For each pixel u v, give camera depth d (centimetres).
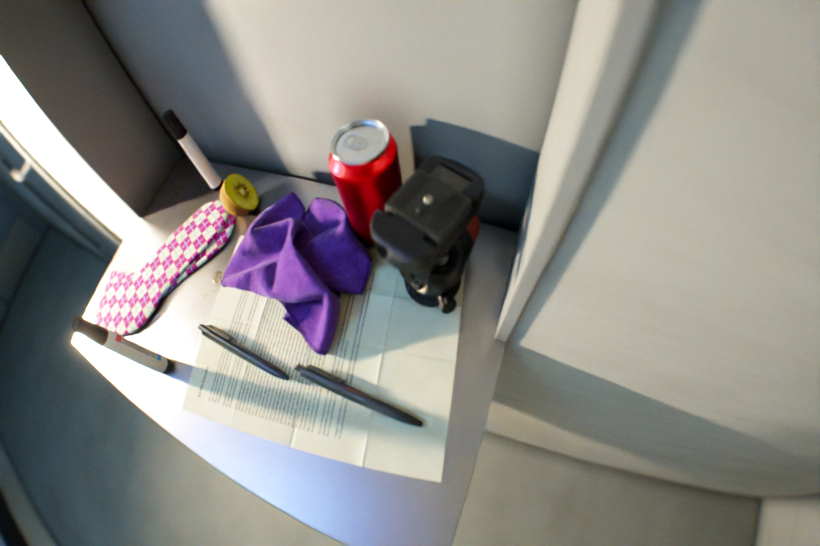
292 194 40.2
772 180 8.8
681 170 10.8
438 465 28.0
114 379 33.2
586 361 30.1
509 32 20.1
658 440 48.3
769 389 21.0
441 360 31.9
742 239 11.7
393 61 25.2
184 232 40.6
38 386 128.4
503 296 34.2
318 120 34.0
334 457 28.9
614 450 69.2
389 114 30.4
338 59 26.5
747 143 8.5
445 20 20.9
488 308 33.8
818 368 15.4
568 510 98.6
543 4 17.6
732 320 16.4
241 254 36.7
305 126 35.4
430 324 33.5
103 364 34.1
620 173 12.4
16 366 134.9
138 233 42.7
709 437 38.2
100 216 59.9
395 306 34.6
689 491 94.3
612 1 7.5
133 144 39.1
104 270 157.1
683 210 12.3
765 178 9.0
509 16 19.1
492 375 31.0
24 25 16.6
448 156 32.5
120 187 39.0
